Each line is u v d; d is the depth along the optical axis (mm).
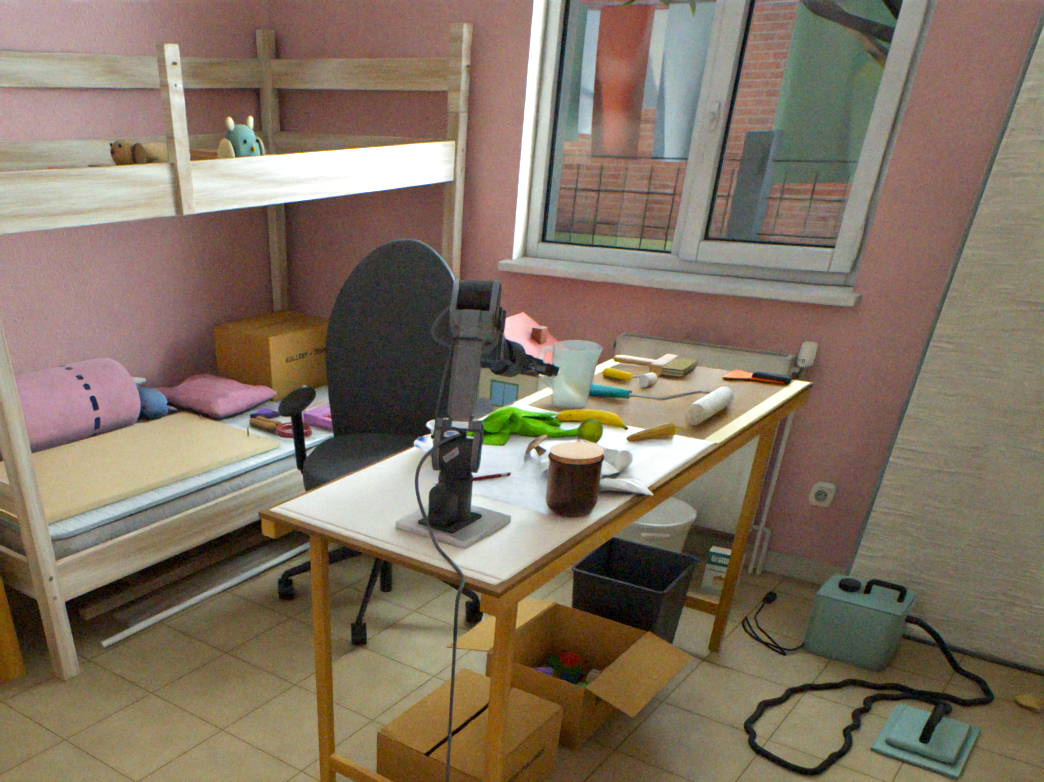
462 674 2424
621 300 3323
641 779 2379
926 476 2778
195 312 3922
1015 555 2715
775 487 3264
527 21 3147
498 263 3491
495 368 2051
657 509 3352
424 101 3479
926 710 2642
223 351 3834
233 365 3832
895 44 2648
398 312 2916
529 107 3279
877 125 2741
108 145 3329
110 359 3421
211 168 2594
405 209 3708
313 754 2469
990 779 2383
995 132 2547
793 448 3174
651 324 3293
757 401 2409
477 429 1645
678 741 2518
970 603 2827
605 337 3414
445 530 1692
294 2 3647
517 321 3304
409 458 2070
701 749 2488
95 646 2949
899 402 2930
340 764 2185
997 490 2686
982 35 2490
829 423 3074
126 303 3652
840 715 2622
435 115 3474
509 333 3228
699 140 3049
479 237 3561
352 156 2990
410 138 3479
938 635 2730
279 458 3233
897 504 2850
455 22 3294
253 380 3796
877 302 2857
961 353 2623
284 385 3795
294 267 4176
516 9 3153
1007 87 2500
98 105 3317
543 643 2803
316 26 3630
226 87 3630
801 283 3026
